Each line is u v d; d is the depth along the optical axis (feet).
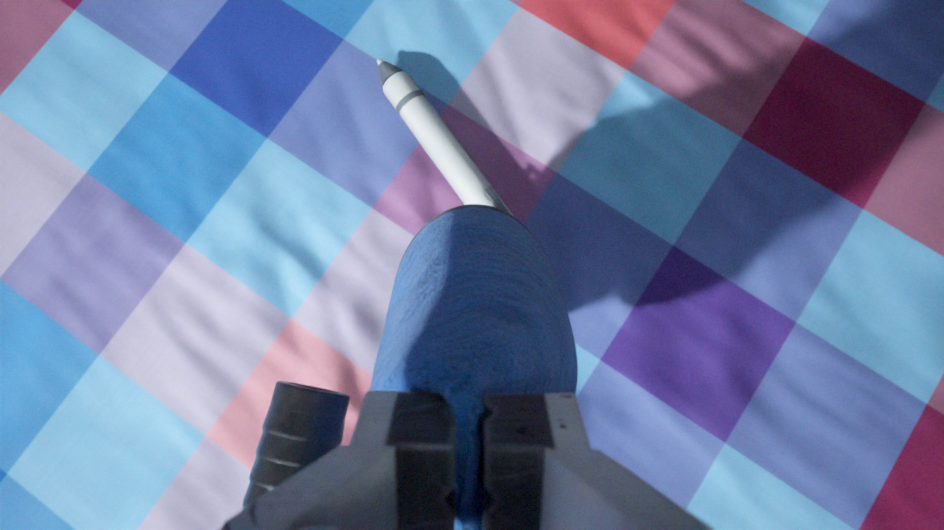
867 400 0.918
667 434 0.917
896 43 1.025
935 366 0.924
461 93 1.032
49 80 1.059
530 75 1.034
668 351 0.940
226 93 1.045
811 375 0.927
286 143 1.024
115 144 1.033
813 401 0.920
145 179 1.019
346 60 1.050
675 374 0.934
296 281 0.979
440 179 1.004
